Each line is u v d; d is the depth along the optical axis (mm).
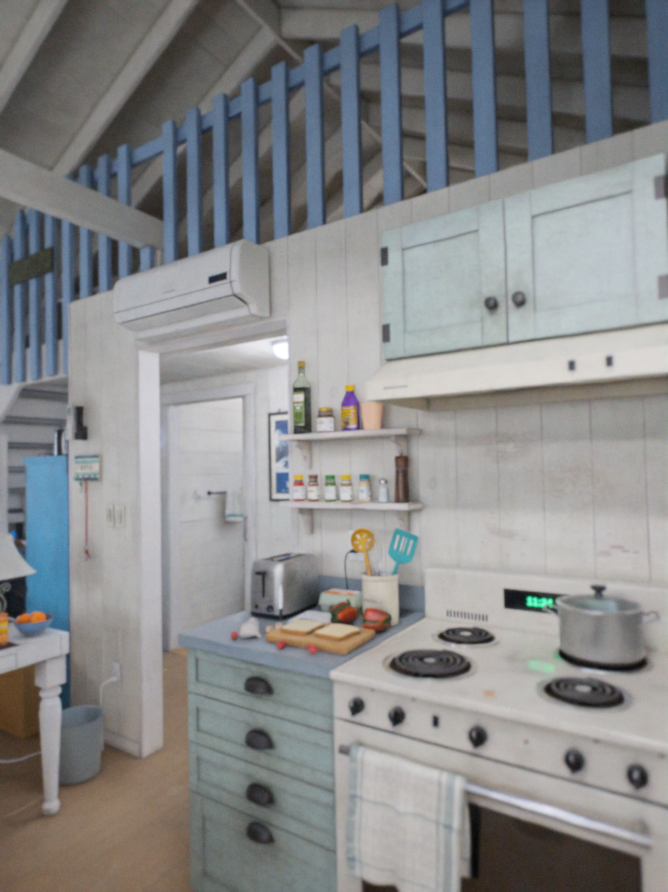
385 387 1593
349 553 2159
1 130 4134
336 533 2201
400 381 1568
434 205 1996
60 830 2258
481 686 1316
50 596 3290
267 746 1614
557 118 4168
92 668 3050
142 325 2651
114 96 4134
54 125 4258
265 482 3957
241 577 5336
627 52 2859
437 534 1970
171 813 2354
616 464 1665
